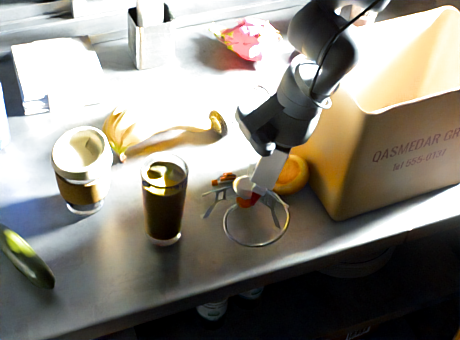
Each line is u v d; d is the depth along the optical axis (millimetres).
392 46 1300
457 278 1691
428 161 1265
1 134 1298
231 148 1379
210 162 1352
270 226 1265
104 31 1541
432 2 1733
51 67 1422
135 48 1468
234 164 1353
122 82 1477
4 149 1337
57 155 1180
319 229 1268
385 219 1293
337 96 1160
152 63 1499
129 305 1145
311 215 1287
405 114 1139
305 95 1045
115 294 1156
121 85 1471
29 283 1158
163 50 1487
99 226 1240
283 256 1226
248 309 1598
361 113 1104
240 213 1279
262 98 1405
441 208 1319
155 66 1509
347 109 1142
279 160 1135
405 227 1285
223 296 1206
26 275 1136
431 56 1367
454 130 1230
